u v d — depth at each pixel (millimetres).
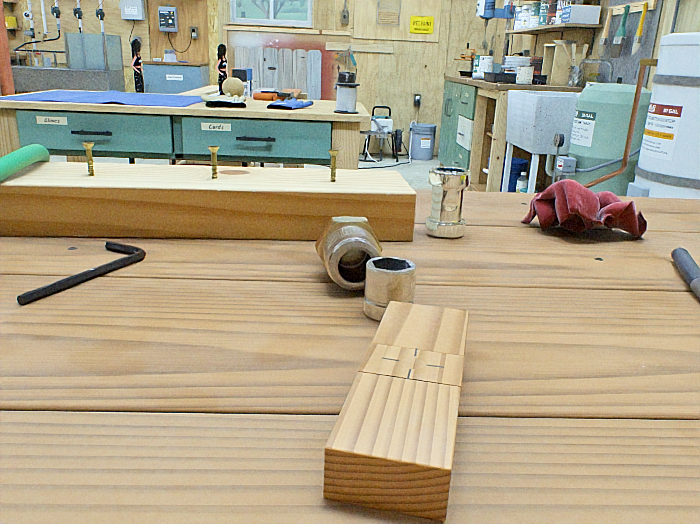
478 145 4733
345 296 342
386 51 6405
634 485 197
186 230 430
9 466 193
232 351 274
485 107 4639
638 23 3449
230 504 181
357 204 436
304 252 415
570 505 187
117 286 342
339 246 333
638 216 478
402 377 230
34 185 411
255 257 401
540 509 185
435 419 195
